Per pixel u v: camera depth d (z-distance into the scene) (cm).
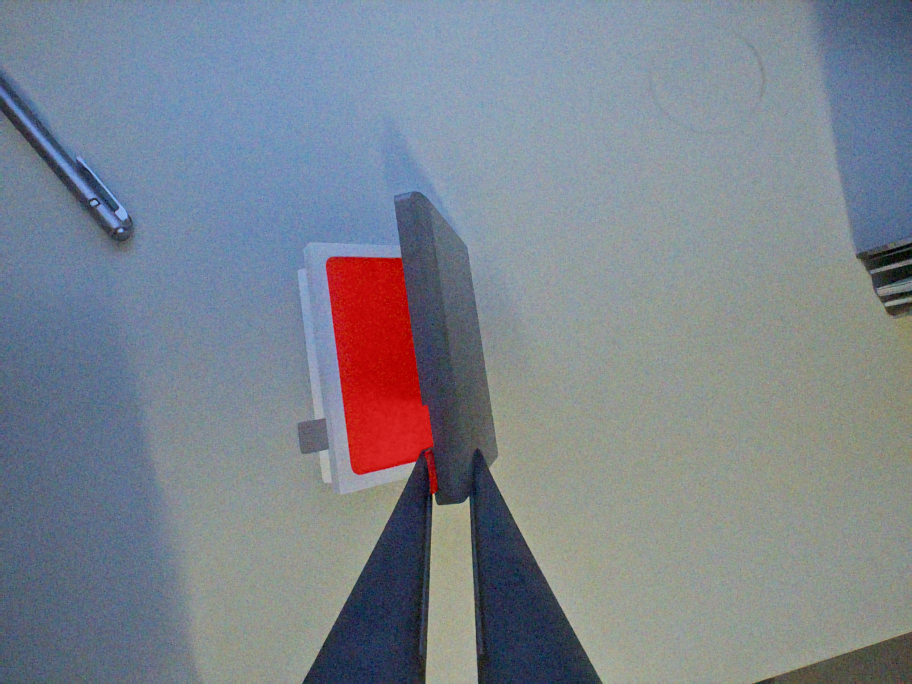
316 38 26.6
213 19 26.6
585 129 26.4
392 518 15.6
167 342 25.1
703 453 25.1
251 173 25.9
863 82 26.8
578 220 26.0
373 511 24.6
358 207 25.9
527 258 25.8
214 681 23.9
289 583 24.3
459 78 26.5
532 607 12.6
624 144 26.3
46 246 25.5
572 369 25.3
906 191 26.4
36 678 23.8
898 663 97.8
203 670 23.9
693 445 25.1
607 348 25.5
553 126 26.4
